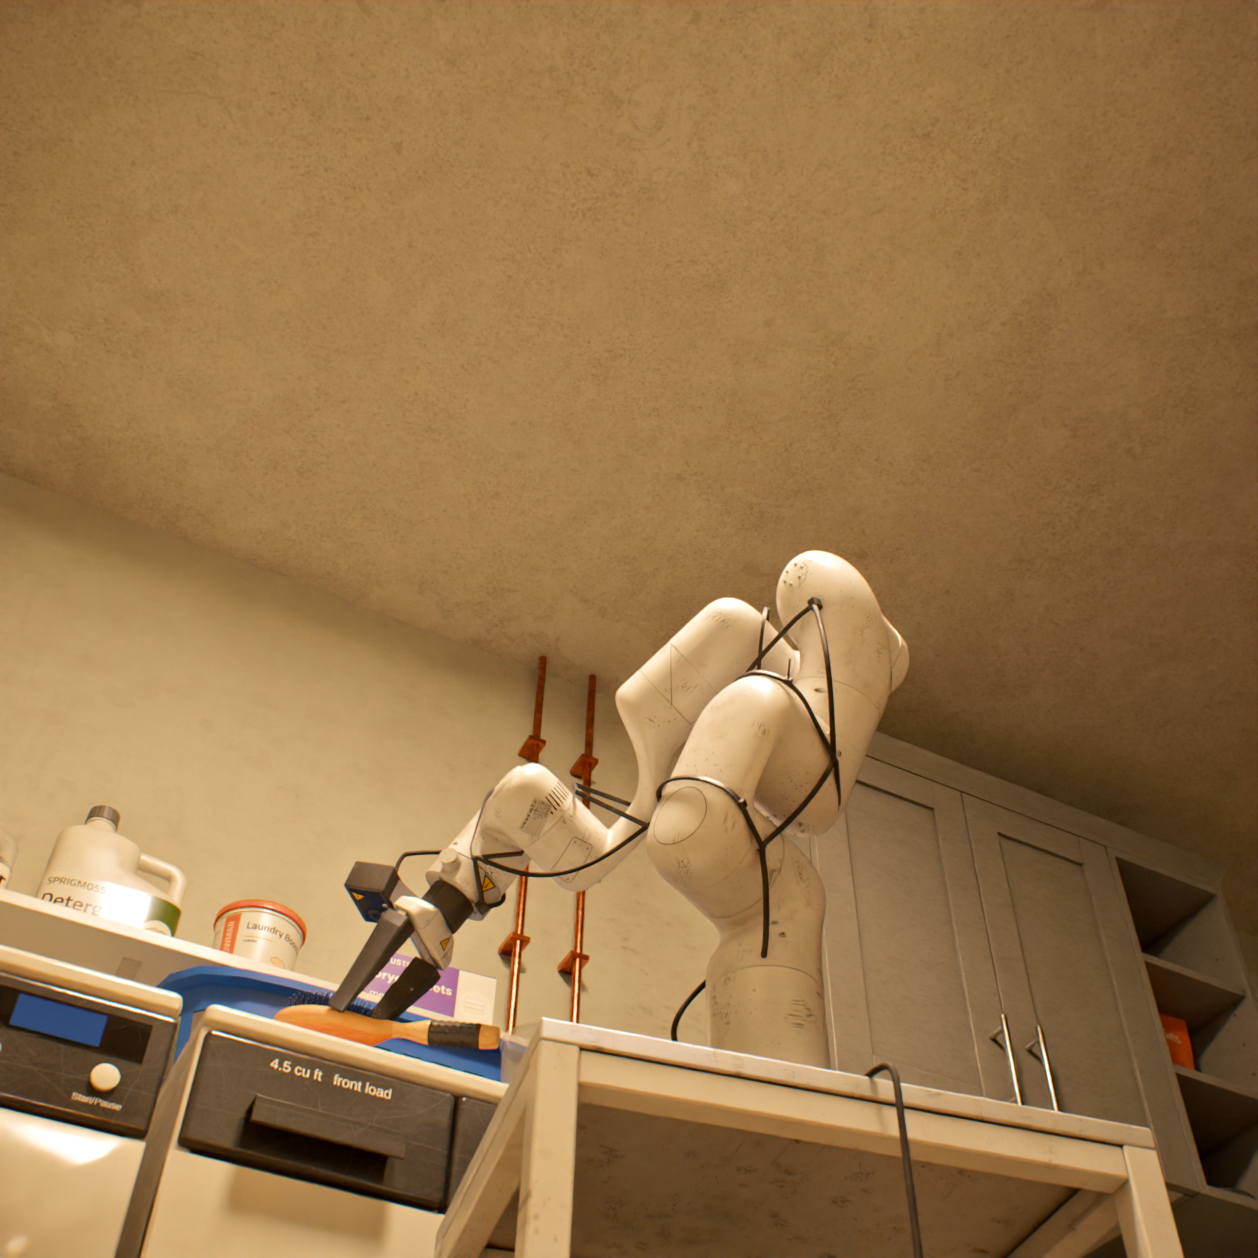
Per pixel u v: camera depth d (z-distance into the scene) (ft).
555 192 7.657
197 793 8.036
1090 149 7.474
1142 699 10.105
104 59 7.214
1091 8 7.005
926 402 8.503
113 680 8.271
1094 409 8.524
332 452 8.780
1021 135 7.428
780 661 4.939
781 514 9.060
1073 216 7.720
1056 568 9.329
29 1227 3.574
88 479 8.931
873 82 7.254
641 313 8.130
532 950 8.400
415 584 9.470
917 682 10.017
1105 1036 8.570
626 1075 3.070
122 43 7.161
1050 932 8.965
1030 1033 8.247
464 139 7.470
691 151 7.501
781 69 7.215
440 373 8.403
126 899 6.773
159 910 6.822
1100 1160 3.284
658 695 4.836
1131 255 7.867
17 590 8.371
